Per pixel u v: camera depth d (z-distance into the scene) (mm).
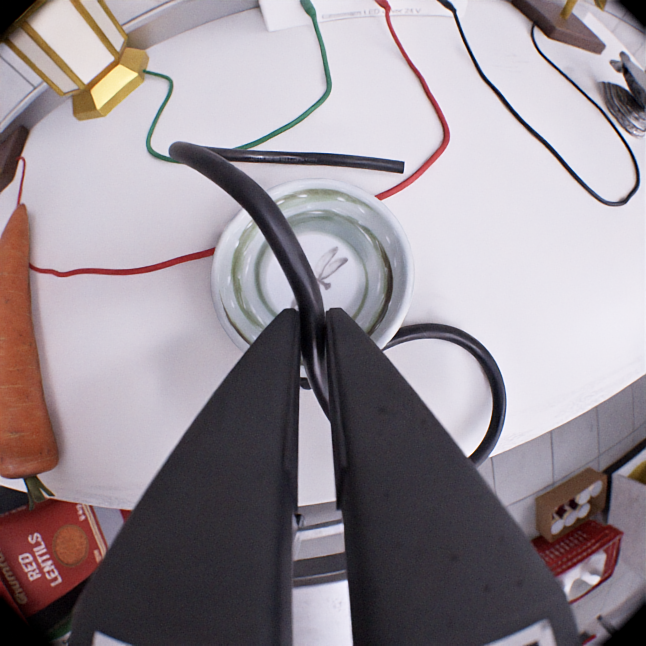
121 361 158
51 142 195
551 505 807
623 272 142
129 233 168
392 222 132
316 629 194
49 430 143
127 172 175
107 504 147
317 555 950
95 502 148
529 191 153
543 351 142
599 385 135
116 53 147
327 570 226
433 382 145
